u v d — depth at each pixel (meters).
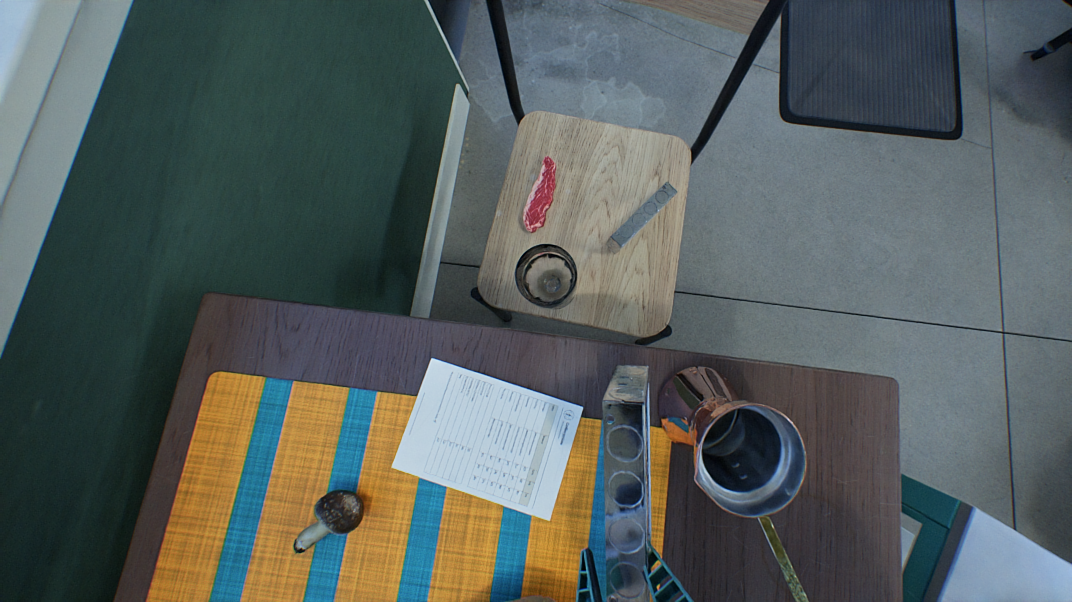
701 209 1.156
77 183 0.331
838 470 0.344
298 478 0.335
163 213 0.400
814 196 1.167
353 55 0.660
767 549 0.332
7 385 0.305
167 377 0.424
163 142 0.392
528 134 0.700
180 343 0.433
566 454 0.340
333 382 0.350
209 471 0.335
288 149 0.548
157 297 0.404
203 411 0.343
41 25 0.267
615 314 0.647
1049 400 1.076
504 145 1.181
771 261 1.132
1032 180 1.186
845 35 1.252
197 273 0.442
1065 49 1.265
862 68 1.233
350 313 0.361
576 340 0.360
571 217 0.675
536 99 1.209
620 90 1.218
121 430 0.386
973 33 1.270
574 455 0.341
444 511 0.332
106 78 0.342
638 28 1.256
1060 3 1.294
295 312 0.360
